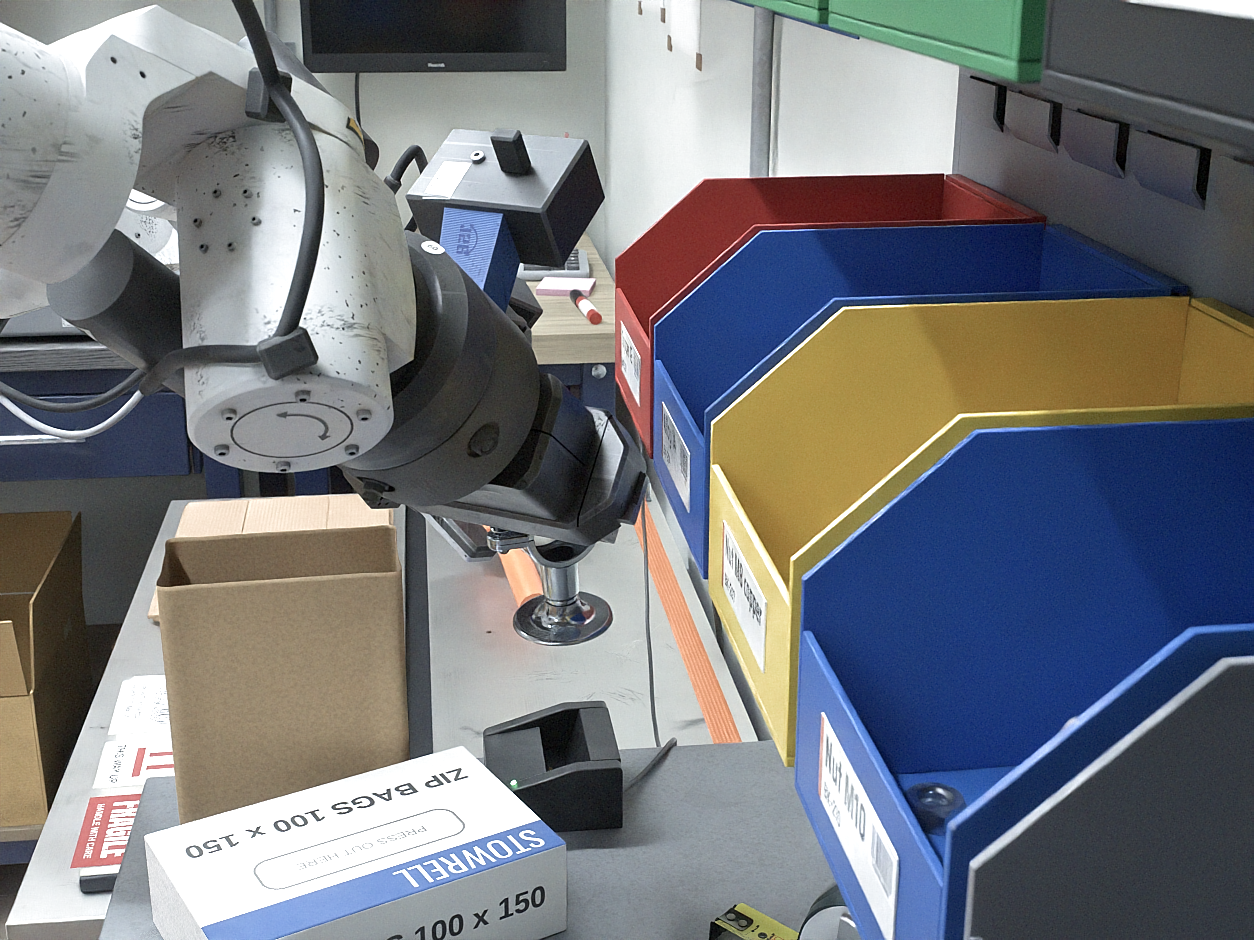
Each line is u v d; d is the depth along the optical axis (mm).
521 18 2585
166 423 2103
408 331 549
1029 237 769
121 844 1206
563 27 2598
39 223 452
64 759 2384
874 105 1147
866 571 477
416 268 581
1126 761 329
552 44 2604
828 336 612
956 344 620
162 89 483
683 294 772
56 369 2030
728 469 625
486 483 628
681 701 1456
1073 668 497
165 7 2619
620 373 902
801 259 759
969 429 483
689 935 876
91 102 457
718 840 965
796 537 638
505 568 1662
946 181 909
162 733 1369
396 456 588
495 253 648
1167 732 328
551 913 870
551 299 2282
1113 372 632
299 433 521
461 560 1765
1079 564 486
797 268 760
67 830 1248
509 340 614
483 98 2731
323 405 506
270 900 810
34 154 442
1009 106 820
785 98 1420
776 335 769
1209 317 611
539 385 635
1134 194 695
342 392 501
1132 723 344
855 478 633
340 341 504
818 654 465
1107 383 633
